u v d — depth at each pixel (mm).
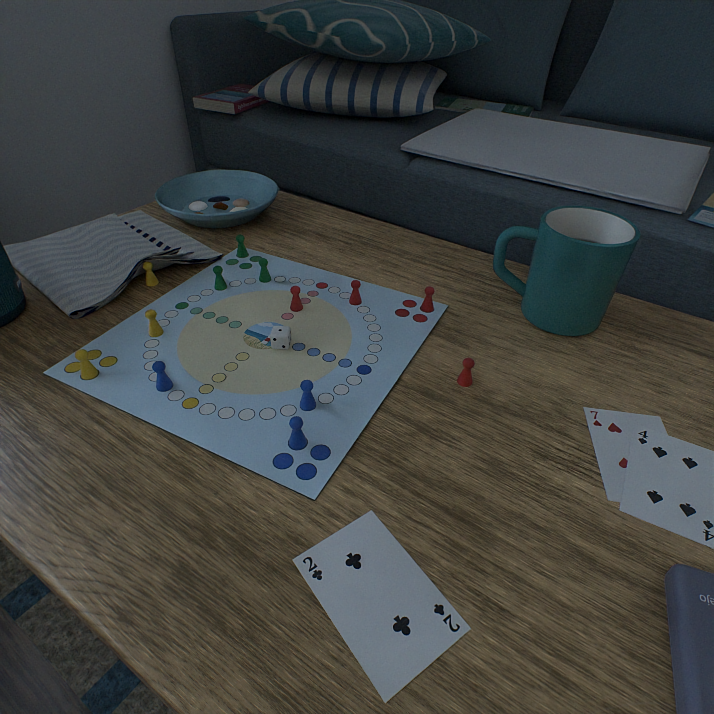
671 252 767
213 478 333
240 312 481
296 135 1102
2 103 1012
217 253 568
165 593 273
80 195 1208
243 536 301
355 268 557
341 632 259
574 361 439
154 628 259
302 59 1172
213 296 502
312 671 246
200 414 375
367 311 488
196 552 292
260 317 476
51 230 1186
